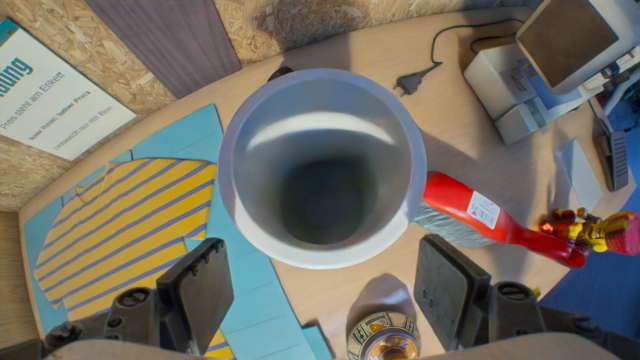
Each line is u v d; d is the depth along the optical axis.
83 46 0.205
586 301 1.096
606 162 0.365
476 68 0.361
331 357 0.302
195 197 0.353
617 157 0.338
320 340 0.308
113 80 0.282
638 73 0.323
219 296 0.082
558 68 0.214
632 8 0.123
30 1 0.117
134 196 0.353
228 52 0.356
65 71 0.211
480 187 0.367
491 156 0.378
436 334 0.071
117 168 0.364
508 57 0.336
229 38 0.335
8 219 0.329
